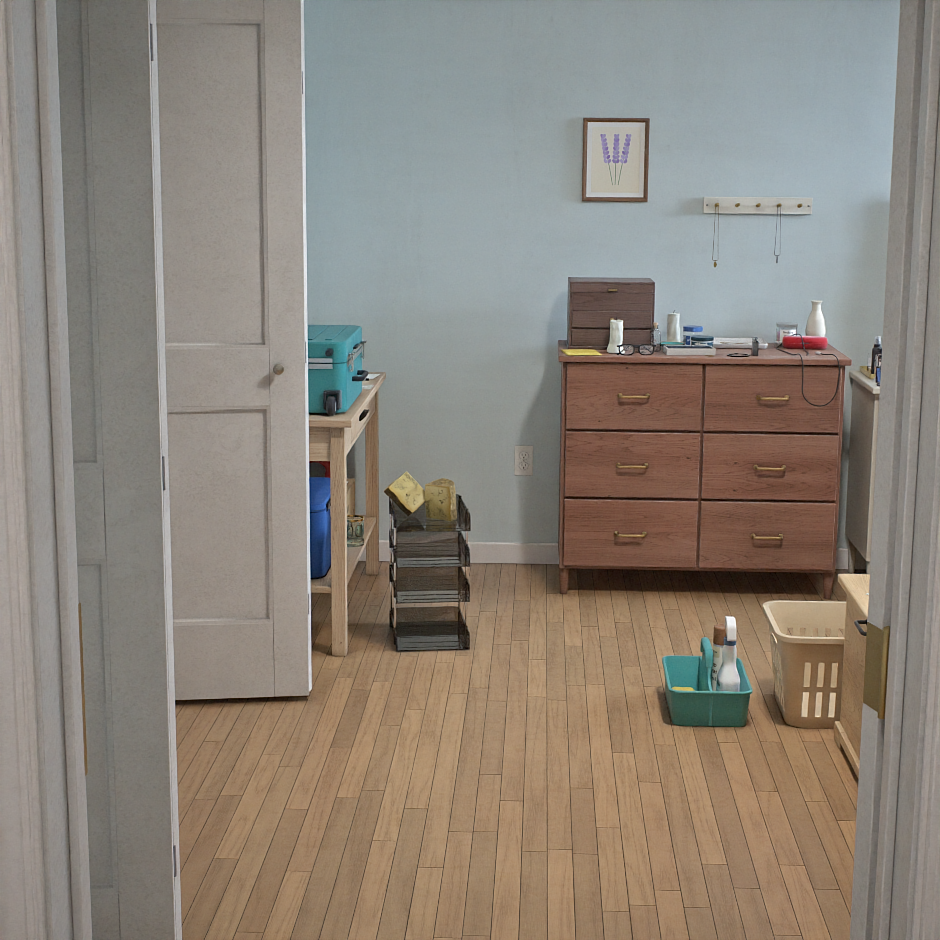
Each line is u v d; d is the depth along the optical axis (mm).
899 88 1667
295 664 4741
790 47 5963
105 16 2710
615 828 3887
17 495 1582
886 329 1714
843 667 4428
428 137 6079
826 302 6128
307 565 4692
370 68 6041
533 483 6305
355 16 6009
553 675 5013
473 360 6227
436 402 6263
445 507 5302
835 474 5765
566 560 5865
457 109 6055
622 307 5868
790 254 6101
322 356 5067
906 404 1619
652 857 3729
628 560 5855
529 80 6025
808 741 4468
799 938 3349
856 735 4232
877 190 6044
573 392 5751
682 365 5717
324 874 3630
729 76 5991
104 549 2876
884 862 1692
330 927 3383
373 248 6164
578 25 5981
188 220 4479
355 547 5666
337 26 6018
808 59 5968
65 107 2739
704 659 4711
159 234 2831
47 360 1629
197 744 4413
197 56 4401
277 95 4437
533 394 6241
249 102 4441
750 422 5744
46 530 1634
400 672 5031
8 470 1578
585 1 5964
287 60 4423
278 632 4716
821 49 5959
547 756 4345
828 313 6136
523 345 6208
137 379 2828
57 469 1652
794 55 5967
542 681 4956
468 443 6287
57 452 1649
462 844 3792
